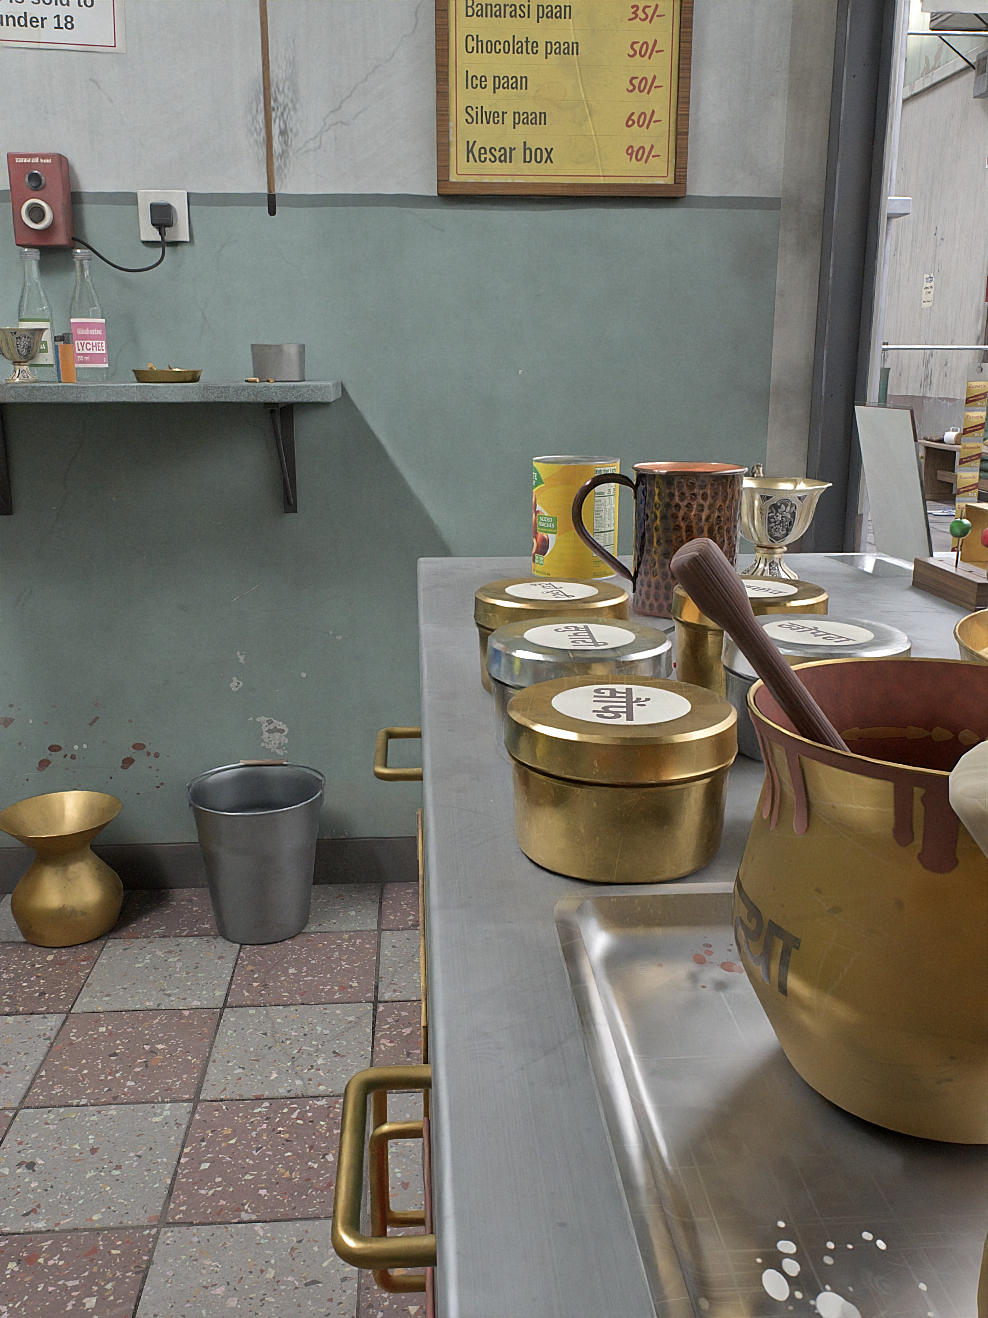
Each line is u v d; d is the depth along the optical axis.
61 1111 1.643
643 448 2.180
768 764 0.284
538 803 0.423
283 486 2.135
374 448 2.146
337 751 2.286
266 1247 1.391
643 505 0.846
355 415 2.129
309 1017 1.878
